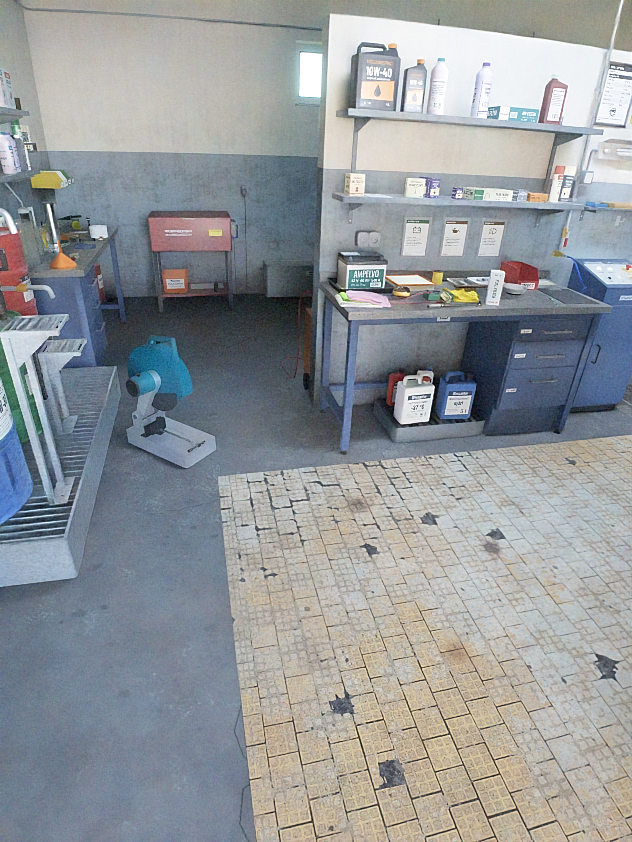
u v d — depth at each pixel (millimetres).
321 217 2823
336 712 1601
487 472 2843
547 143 2891
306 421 3278
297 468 2808
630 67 2765
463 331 3410
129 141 4887
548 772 1455
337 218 2846
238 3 4520
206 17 4521
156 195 5187
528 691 1684
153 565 2126
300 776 1427
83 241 3713
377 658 1780
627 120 2923
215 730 1533
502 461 2950
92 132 4776
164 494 2553
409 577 2126
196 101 4845
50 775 1392
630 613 1988
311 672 1724
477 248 3119
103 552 2178
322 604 1984
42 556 1877
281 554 2217
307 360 3665
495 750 1508
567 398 3130
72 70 4492
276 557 2201
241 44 4689
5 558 1843
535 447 3105
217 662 1740
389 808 1361
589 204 3055
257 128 5086
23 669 1676
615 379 3420
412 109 2470
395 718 1590
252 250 5694
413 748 1509
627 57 2738
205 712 1582
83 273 2976
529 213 3087
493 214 3039
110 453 2859
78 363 3316
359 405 3508
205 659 1748
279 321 5063
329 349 3156
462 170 2864
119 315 5053
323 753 1487
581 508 2585
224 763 1449
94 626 1844
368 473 2790
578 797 1395
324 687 1676
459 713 1611
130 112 4766
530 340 2841
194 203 5310
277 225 5618
